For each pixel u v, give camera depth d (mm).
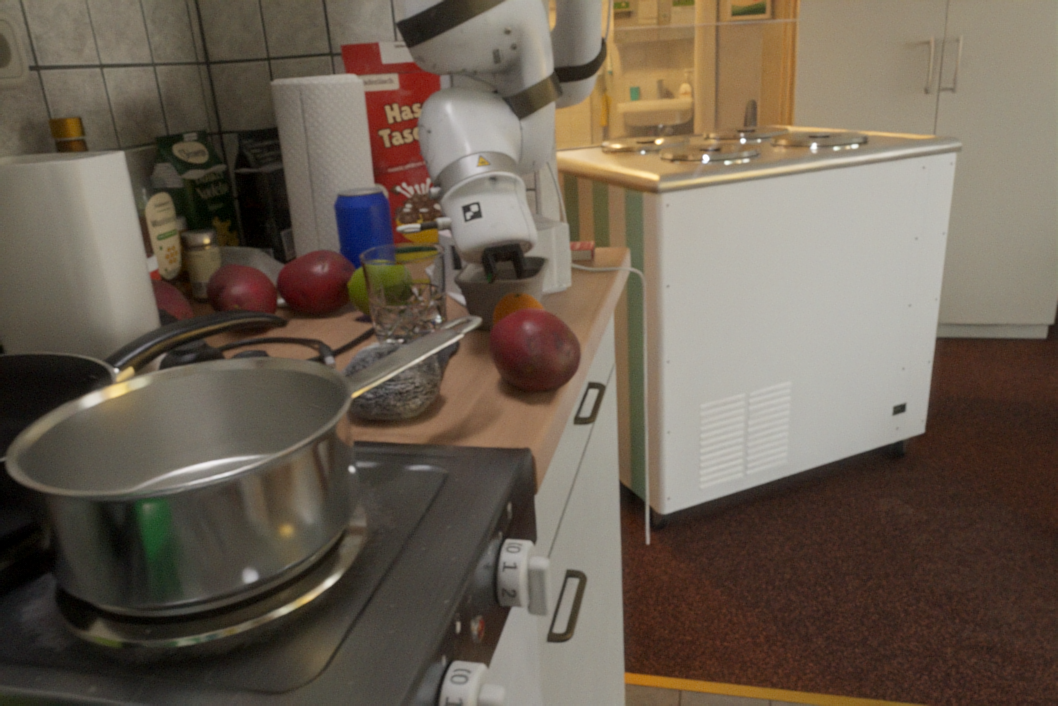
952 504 2087
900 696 1489
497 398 654
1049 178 2926
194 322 617
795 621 1700
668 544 1994
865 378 2137
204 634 389
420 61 688
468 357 750
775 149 2050
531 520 560
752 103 3159
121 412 472
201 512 357
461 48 674
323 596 416
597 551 985
